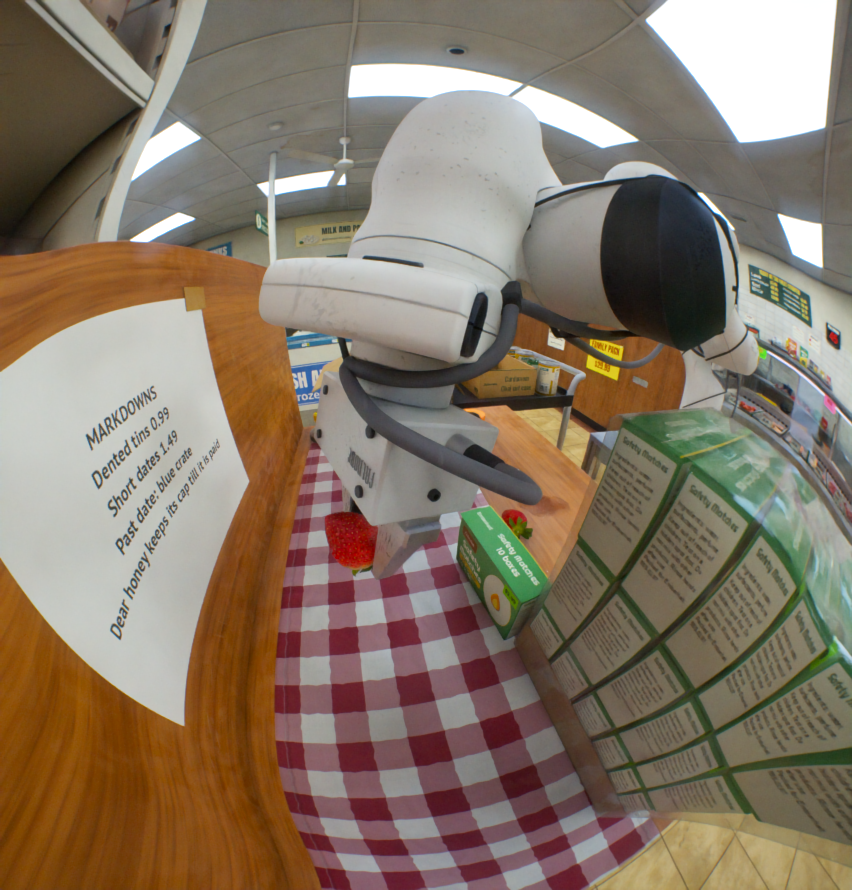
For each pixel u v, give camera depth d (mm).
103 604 67
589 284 117
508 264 110
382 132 1674
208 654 147
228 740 104
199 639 144
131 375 121
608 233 89
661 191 57
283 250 4359
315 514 393
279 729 146
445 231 93
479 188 88
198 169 1281
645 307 97
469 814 81
